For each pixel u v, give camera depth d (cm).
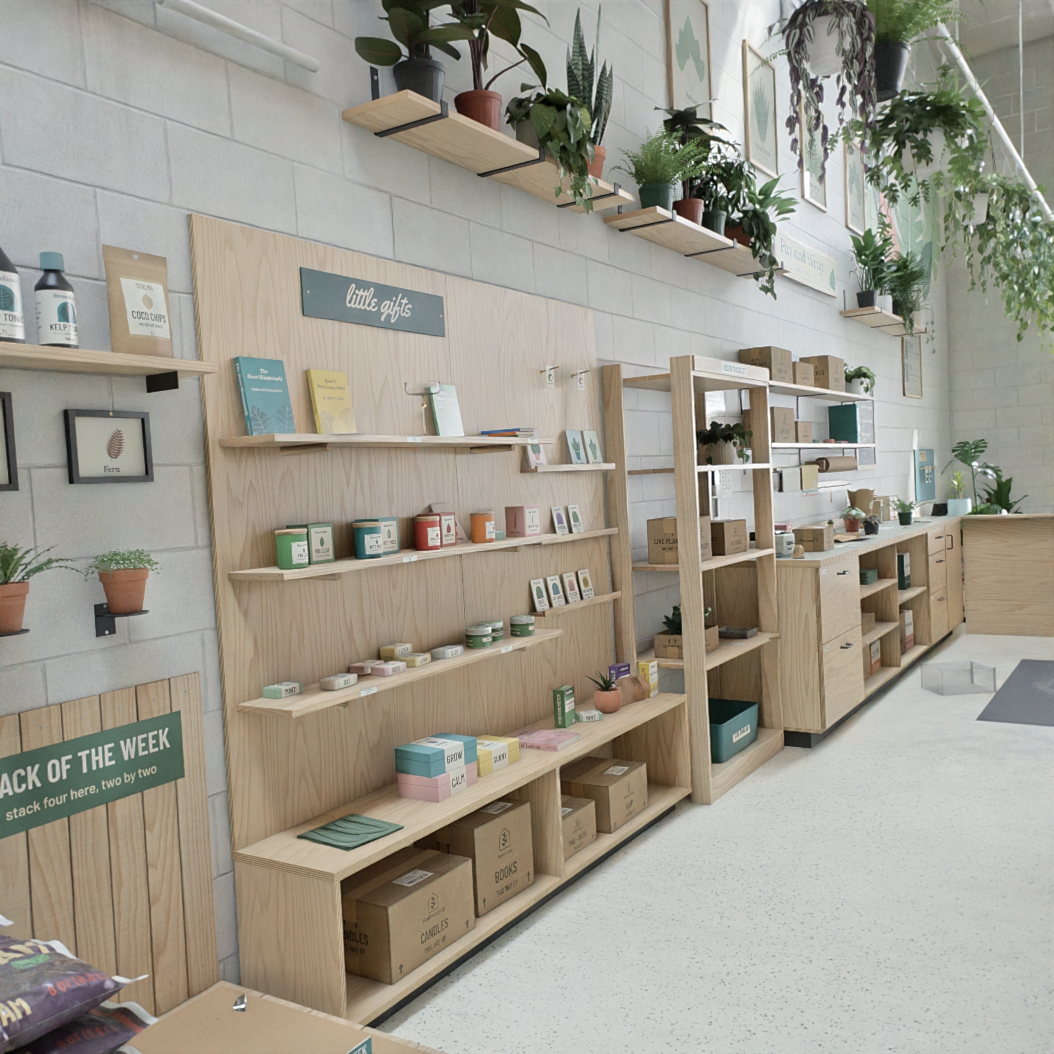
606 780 360.5
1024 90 1000.8
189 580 243.4
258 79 265.6
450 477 327.8
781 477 573.6
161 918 234.4
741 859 348.6
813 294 668.4
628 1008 255.7
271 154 268.7
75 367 214.8
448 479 326.9
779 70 617.1
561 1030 247.3
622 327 437.1
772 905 311.1
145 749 231.3
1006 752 459.8
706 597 495.6
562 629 385.4
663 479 468.9
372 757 293.7
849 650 510.5
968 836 360.3
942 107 413.7
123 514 228.7
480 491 341.8
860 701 525.4
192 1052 217.6
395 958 256.8
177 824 238.4
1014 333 1018.3
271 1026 225.9
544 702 373.4
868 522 613.7
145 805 231.2
